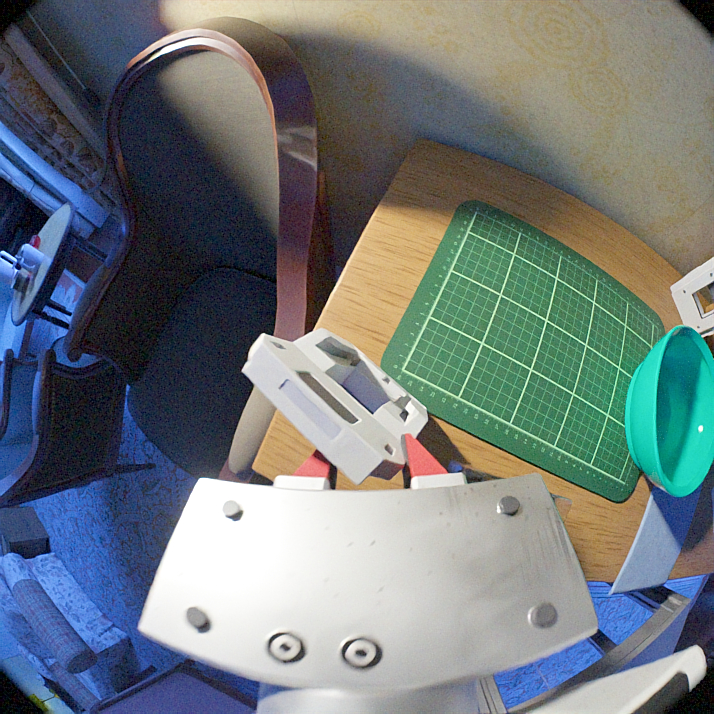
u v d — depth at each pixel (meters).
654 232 0.217
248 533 0.060
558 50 0.107
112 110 0.245
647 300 0.213
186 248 0.616
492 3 0.092
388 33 0.171
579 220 0.245
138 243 0.513
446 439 0.214
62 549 0.919
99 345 0.527
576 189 0.258
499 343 0.224
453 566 0.051
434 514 0.065
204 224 0.546
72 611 0.577
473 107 0.232
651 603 0.146
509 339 0.223
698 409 0.149
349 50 0.206
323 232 0.379
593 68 0.101
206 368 0.597
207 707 0.316
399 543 0.058
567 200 0.253
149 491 0.975
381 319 0.242
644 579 0.130
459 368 0.223
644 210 0.204
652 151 0.131
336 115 0.322
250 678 0.686
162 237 0.549
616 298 0.217
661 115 0.085
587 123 0.166
